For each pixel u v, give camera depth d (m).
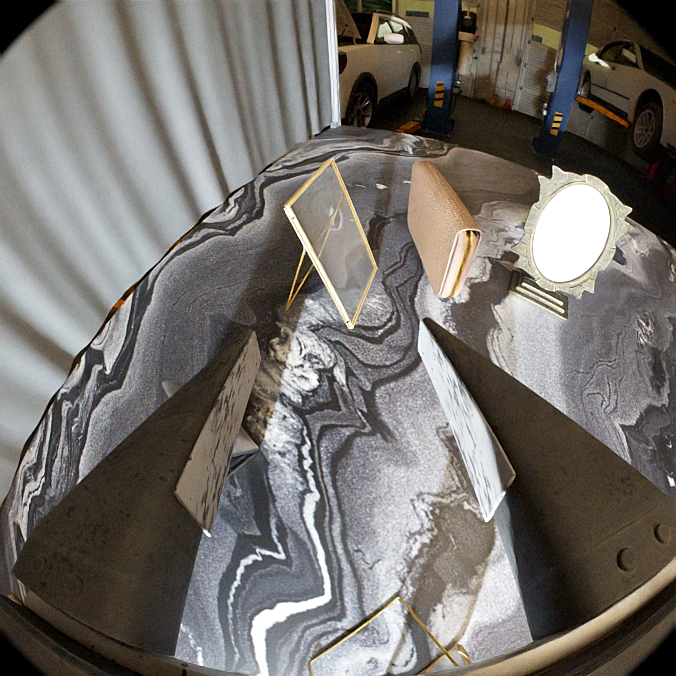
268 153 0.600
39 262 0.245
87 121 0.219
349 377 0.319
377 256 0.418
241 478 0.264
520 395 0.068
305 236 0.257
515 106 4.537
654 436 0.237
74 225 0.281
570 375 0.301
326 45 0.550
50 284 0.271
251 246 0.446
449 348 0.095
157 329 0.367
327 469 0.267
